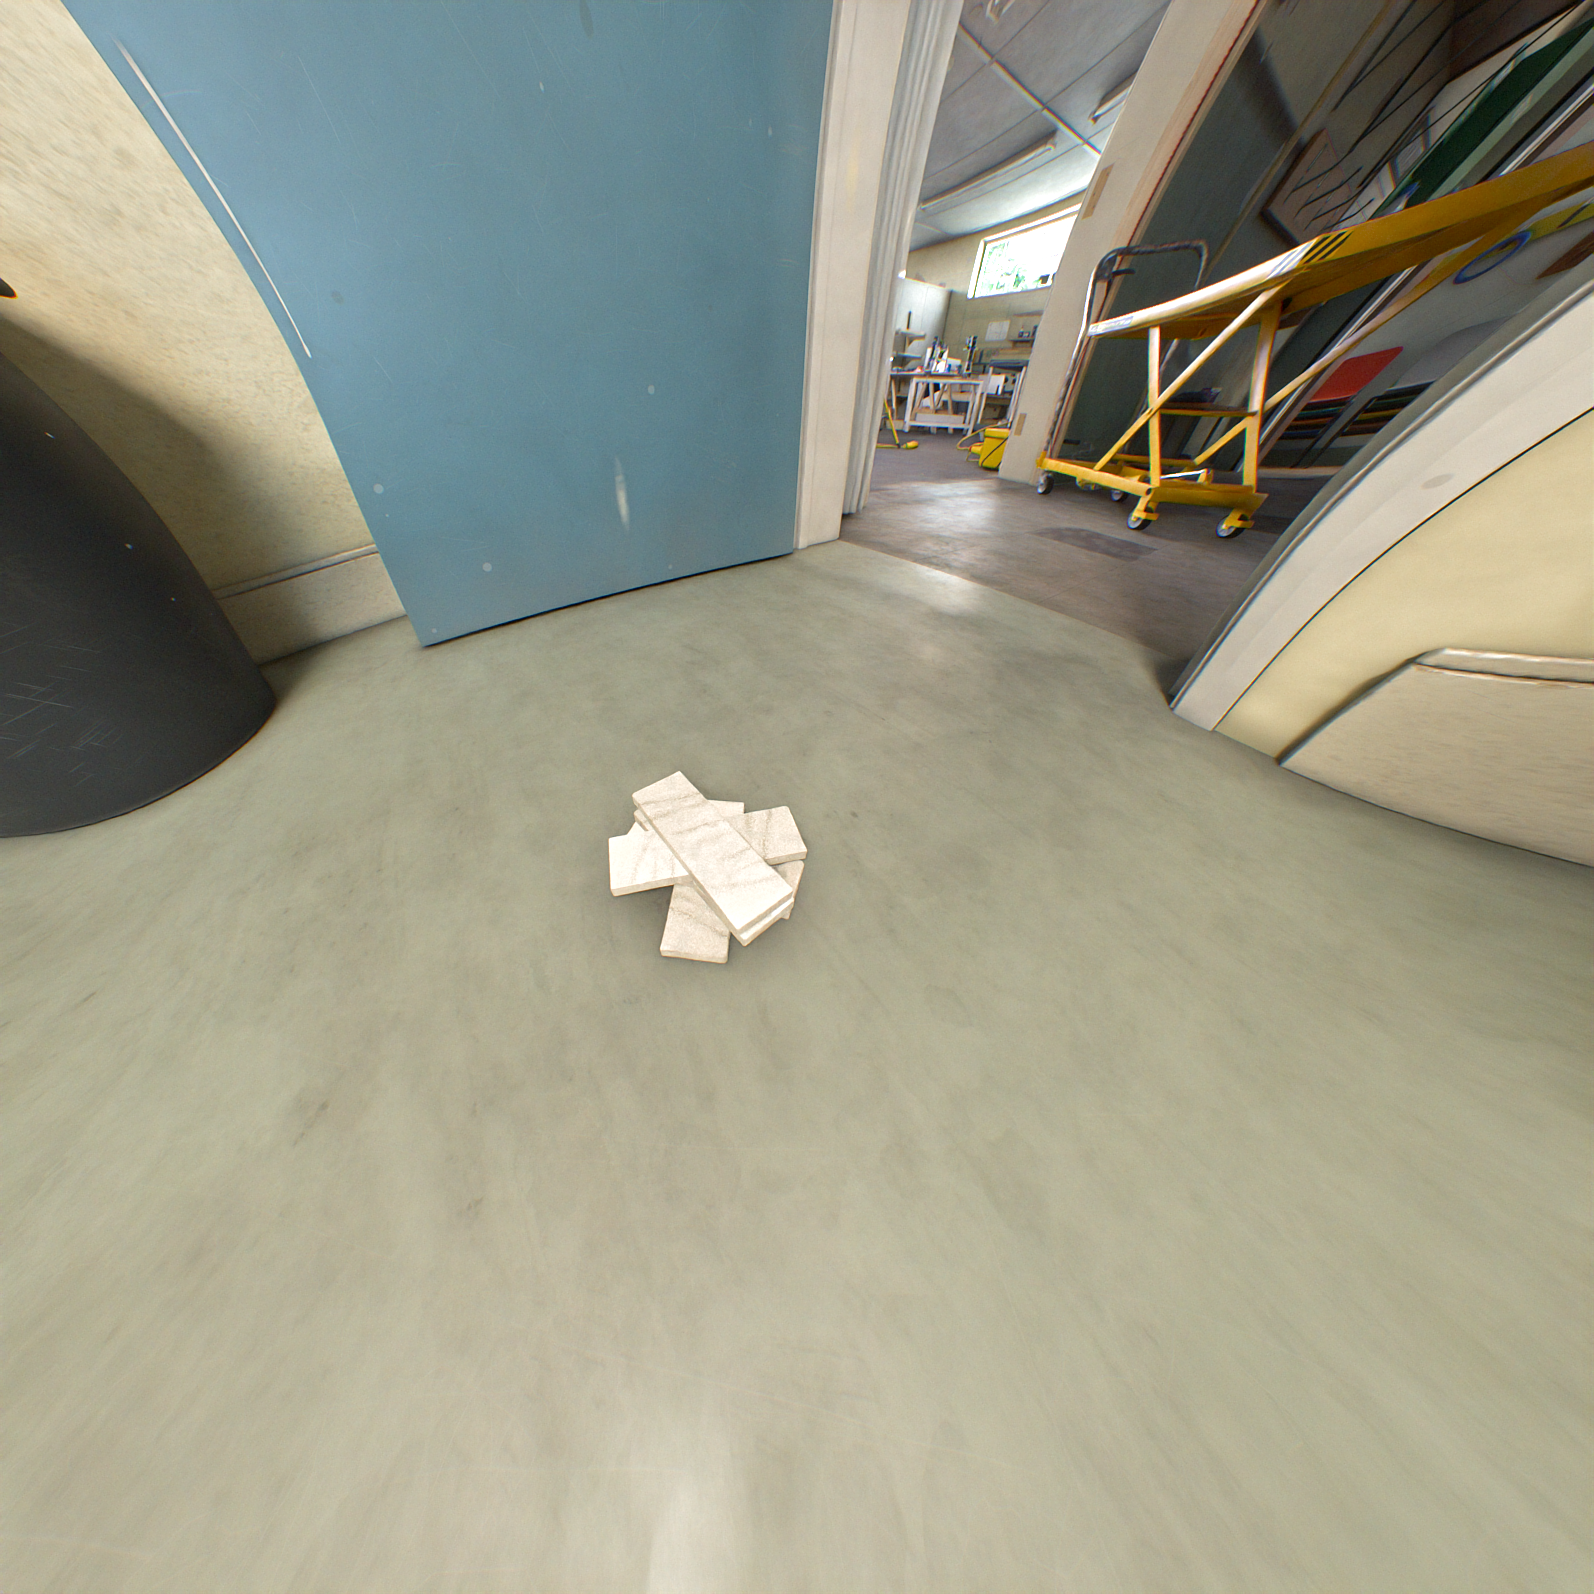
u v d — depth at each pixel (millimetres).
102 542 372
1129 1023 255
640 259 535
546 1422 151
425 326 468
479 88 391
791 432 822
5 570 329
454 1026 273
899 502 1514
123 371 489
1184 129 1211
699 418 721
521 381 561
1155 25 3628
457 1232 192
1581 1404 165
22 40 416
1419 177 2434
